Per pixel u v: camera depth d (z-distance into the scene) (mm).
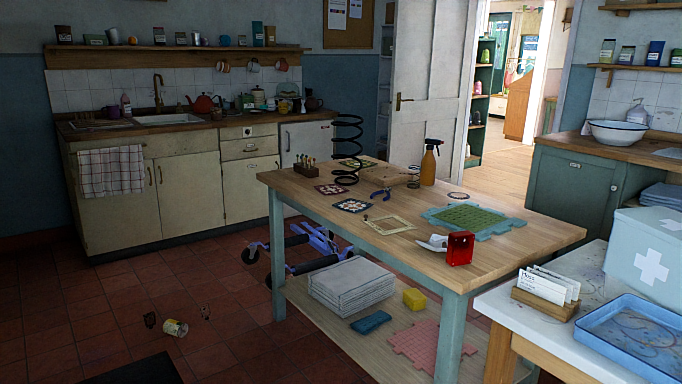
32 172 3102
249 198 3486
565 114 3404
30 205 3150
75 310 2514
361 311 2187
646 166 2668
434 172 2068
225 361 2147
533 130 6753
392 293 2330
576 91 3307
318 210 1793
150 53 3314
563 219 2886
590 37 3161
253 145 3378
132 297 2650
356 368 2122
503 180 5087
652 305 1131
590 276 1339
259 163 3452
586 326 1089
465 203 1828
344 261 2428
